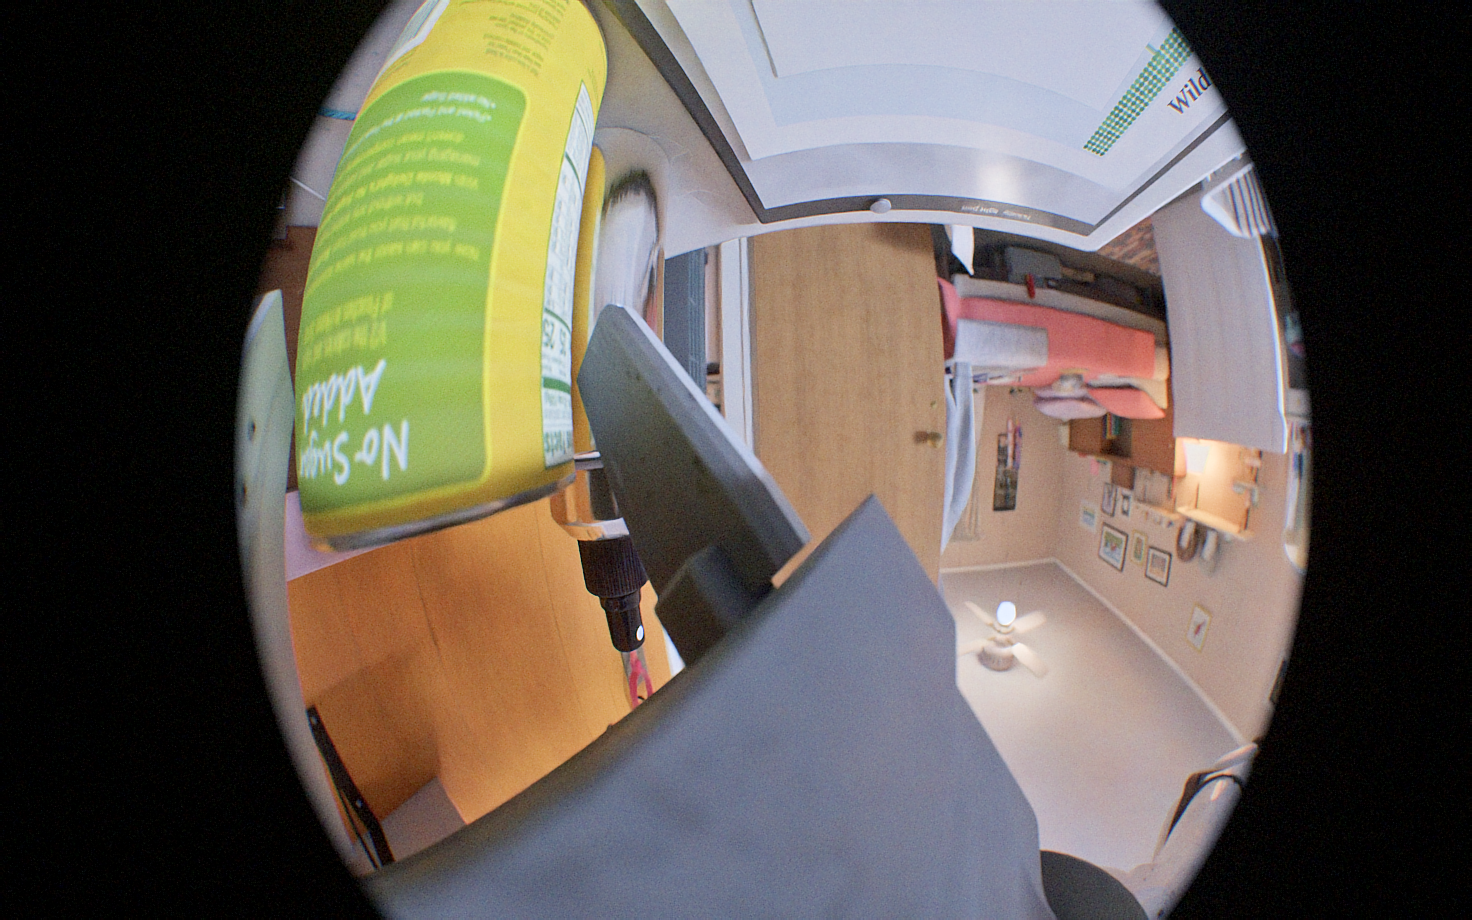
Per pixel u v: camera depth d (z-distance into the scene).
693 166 0.107
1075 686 1.286
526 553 0.348
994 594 2.692
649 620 0.638
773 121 0.079
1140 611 1.345
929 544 1.360
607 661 0.491
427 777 0.120
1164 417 1.091
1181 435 0.561
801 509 1.489
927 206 0.122
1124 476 1.623
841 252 1.313
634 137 0.079
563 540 0.422
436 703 0.169
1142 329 1.033
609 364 0.059
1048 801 0.742
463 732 0.192
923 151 0.087
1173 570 1.015
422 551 0.192
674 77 0.058
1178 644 0.804
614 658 0.511
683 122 0.082
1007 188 0.091
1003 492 3.093
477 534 0.271
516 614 0.318
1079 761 0.820
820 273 1.348
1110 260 0.980
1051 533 2.968
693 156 0.100
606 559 0.099
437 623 0.197
